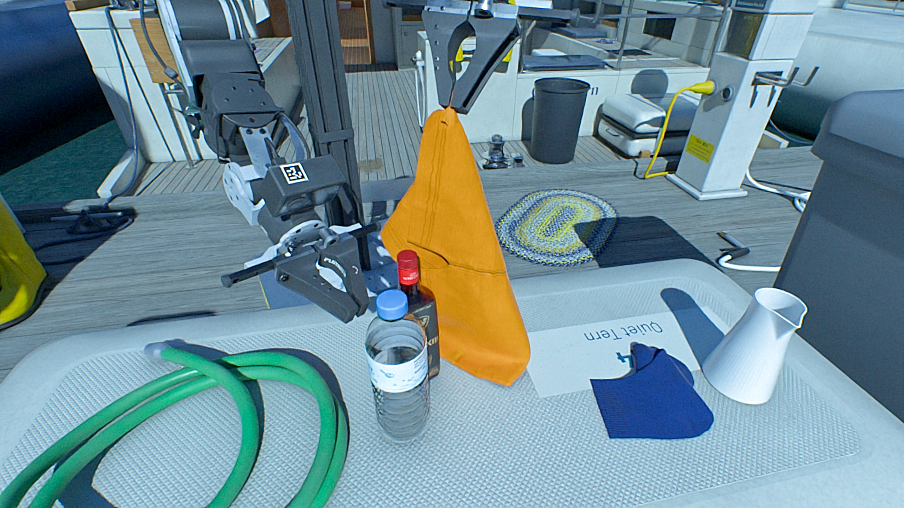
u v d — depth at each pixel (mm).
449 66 366
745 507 386
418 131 3111
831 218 705
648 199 2241
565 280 667
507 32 345
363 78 4541
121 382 487
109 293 1547
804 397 483
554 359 523
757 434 443
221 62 470
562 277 676
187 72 468
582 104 2443
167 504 378
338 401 459
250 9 3834
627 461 417
